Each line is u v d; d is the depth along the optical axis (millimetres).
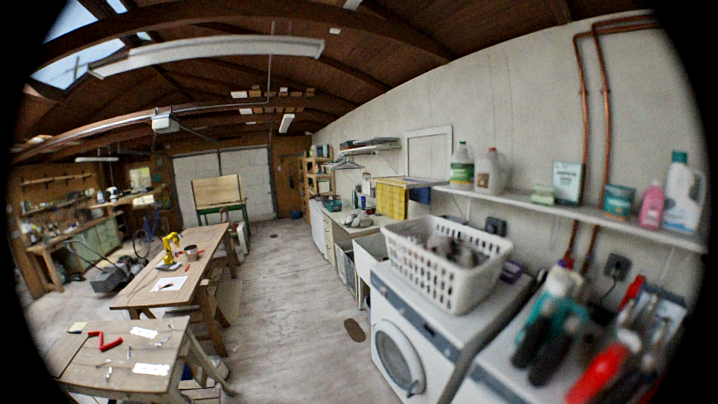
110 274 1492
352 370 1249
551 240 733
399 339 840
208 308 1246
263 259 3104
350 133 3011
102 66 338
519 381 337
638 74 247
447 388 624
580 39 425
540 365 301
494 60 900
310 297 2190
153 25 427
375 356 1252
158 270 1291
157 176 3679
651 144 279
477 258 825
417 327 756
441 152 1481
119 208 3308
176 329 673
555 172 651
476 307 697
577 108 567
